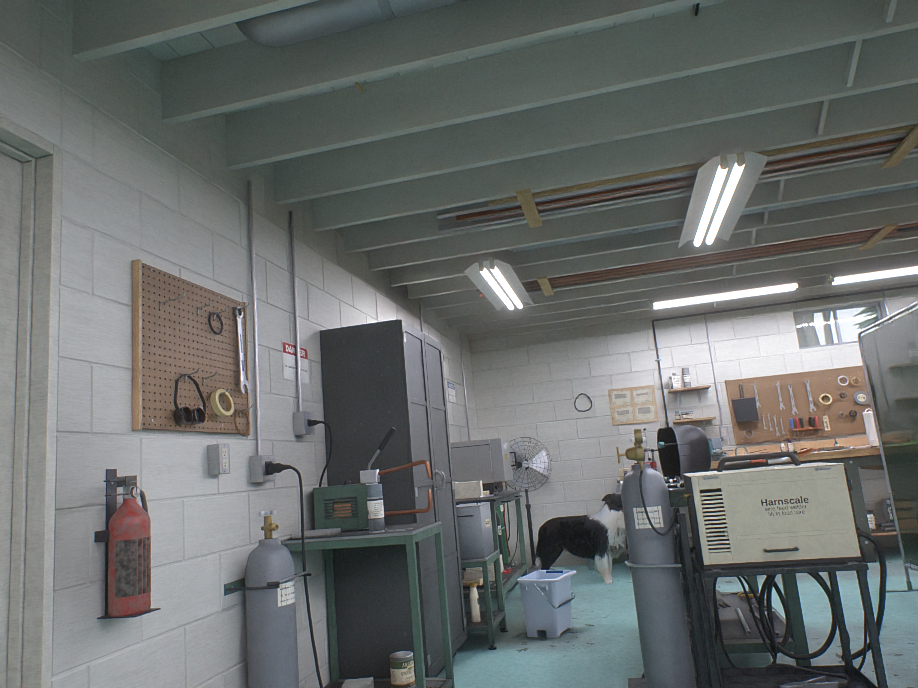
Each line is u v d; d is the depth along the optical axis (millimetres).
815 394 6248
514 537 6722
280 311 3078
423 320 5463
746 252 4765
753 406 6292
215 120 2744
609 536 5491
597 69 2463
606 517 5523
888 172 3688
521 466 6508
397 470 3051
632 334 6759
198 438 2367
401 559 3174
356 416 3341
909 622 3603
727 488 2368
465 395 6548
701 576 2282
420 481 3334
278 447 2899
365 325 3407
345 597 3210
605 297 5981
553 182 3286
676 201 3939
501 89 2542
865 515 5408
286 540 2802
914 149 3232
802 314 6513
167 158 2395
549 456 6514
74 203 1936
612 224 4008
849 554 2247
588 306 6005
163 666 2045
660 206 3957
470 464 5186
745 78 2735
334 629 3106
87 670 1773
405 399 3296
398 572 3168
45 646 1650
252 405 2577
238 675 2409
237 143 2789
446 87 2599
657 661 2400
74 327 1876
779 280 5613
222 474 2472
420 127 2609
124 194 2149
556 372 6881
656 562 2445
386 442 3123
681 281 5449
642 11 2042
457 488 4796
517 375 6972
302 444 3120
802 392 6302
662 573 2437
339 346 3423
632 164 3206
